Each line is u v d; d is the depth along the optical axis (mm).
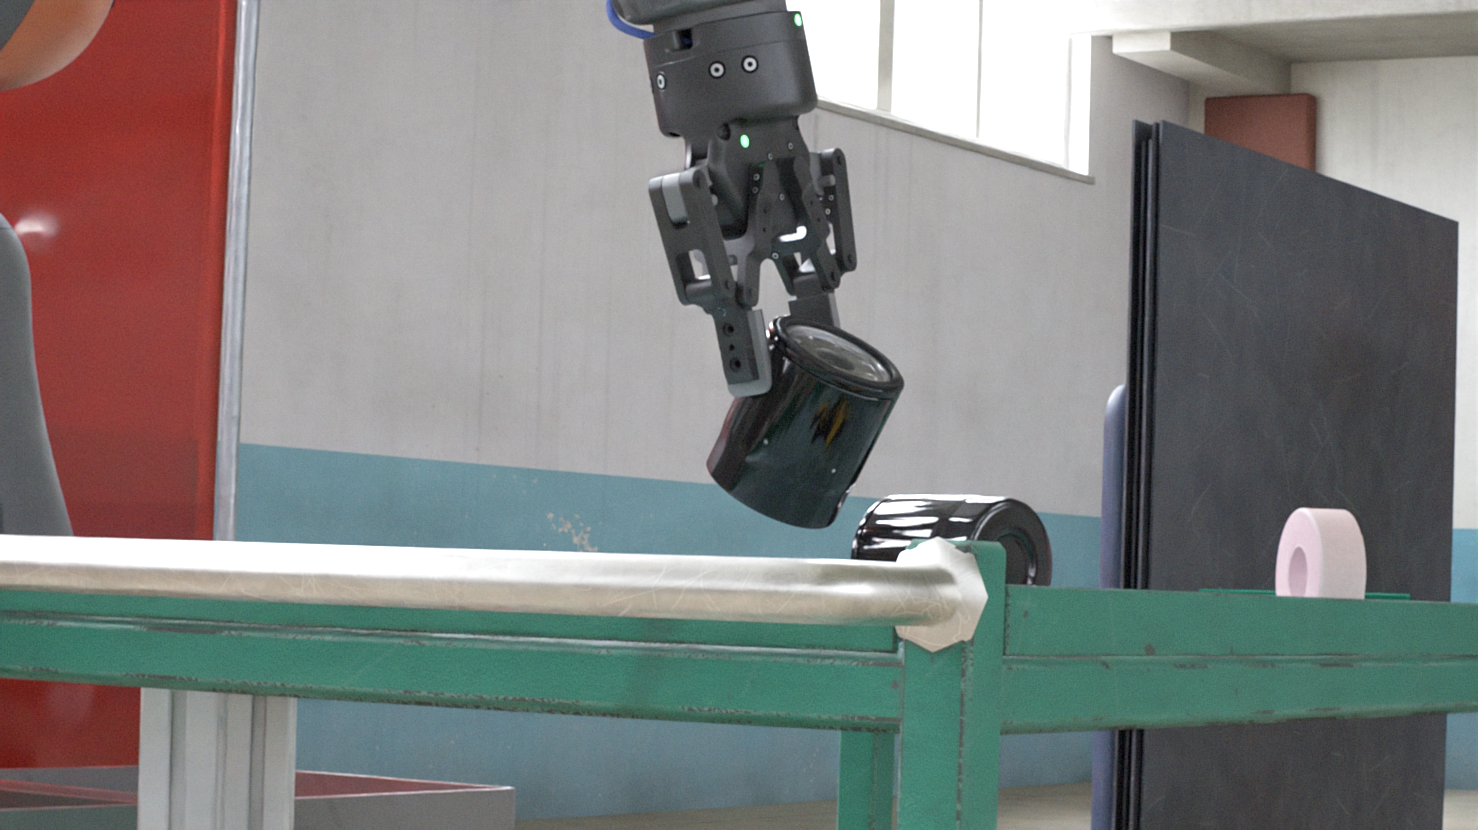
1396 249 3675
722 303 1530
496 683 1311
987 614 1216
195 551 1292
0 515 1854
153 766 1728
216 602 1386
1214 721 1403
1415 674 1599
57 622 1434
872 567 1164
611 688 1283
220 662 1383
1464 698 1660
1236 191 3292
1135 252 3148
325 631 1360
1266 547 3359
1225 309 3269
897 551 1660
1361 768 3592
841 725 1235
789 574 1154
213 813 1729
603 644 1290
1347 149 15996
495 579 1215
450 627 1324
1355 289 3567
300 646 1362
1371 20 14421
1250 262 3322
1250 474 3323
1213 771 3250
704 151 1539
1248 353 3318
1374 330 3616
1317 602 1490
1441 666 1630
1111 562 3247
